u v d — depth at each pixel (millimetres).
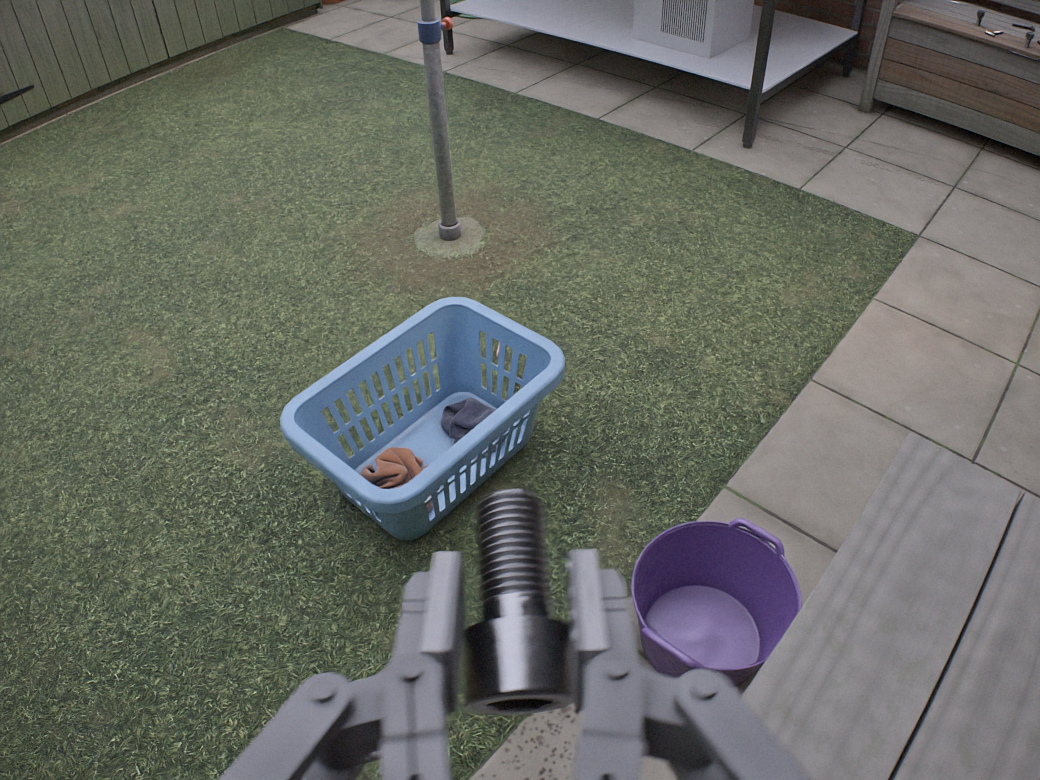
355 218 2532
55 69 3283
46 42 3187
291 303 2206
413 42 3787
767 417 1799
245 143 3017
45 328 2189
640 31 3026
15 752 1261
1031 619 498
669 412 1826
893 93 2903
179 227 2562
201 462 1773
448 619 174
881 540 558
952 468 603
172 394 1948
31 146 3204
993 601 511
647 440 1764
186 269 2369
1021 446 1687
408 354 2018
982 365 1895
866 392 1843
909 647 493
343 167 2805
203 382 1976
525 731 1288
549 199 2563
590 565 189
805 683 481
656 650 1263
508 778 1230
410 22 4037
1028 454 1668
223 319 2168
